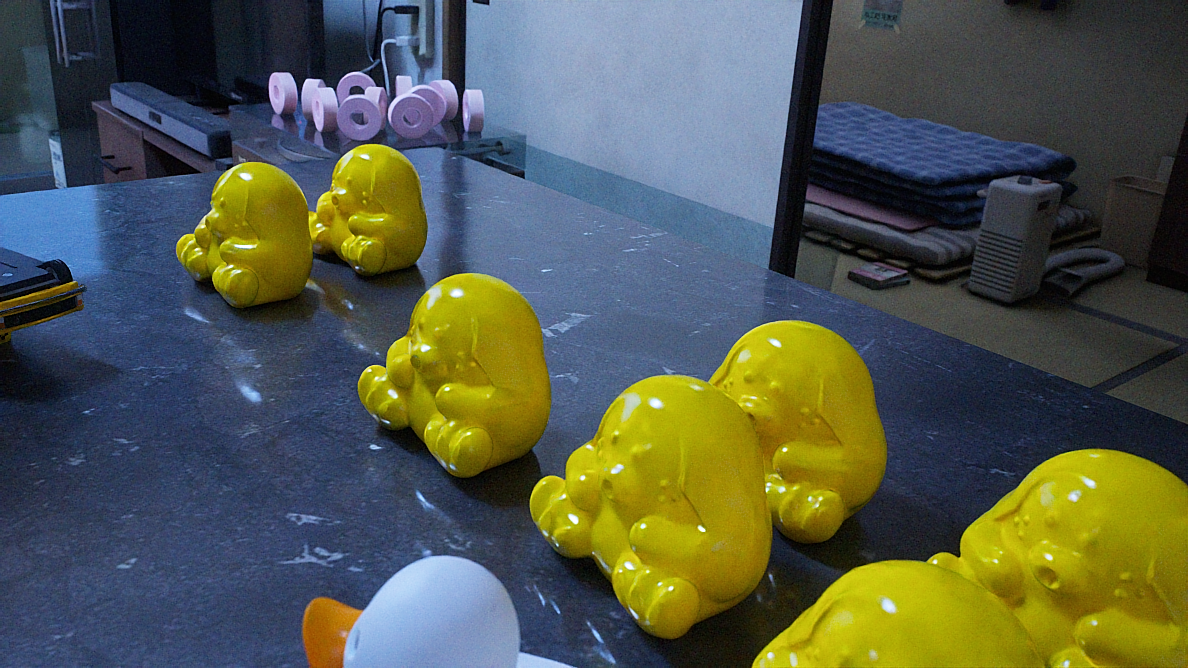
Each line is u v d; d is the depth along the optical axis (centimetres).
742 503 32.5
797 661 26.8
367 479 41.1
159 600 33.5
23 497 38.5
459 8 203.1
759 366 38.9
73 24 274.1
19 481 39.5
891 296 292.3
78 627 32.1
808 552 38.1
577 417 47.0
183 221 70.6
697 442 32.4
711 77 156.4
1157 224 310.1
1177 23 332.0
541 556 36.9
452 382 41.3
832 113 397.4
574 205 79.9
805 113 146.2
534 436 42.1
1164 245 309.8
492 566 36.2
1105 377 247.4
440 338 41.3
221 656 31.2
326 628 24.0
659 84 165.2
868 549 38.5
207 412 45.5
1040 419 49.6
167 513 38.1
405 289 60.9
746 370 39.4
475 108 172.7
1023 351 259.7
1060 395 52.2
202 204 74.5
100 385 47.3
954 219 321.2
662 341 55.8
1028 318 282.0
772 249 153.7
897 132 376.6
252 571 35.2
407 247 62.4
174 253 64.5
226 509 38.5
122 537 36.5
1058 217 347.0
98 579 34.3
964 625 23.5
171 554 35.8
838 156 351.8
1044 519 31.1
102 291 57.9
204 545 36.4
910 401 50.6
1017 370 54.9
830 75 438.4
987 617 23.8
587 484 35.0
